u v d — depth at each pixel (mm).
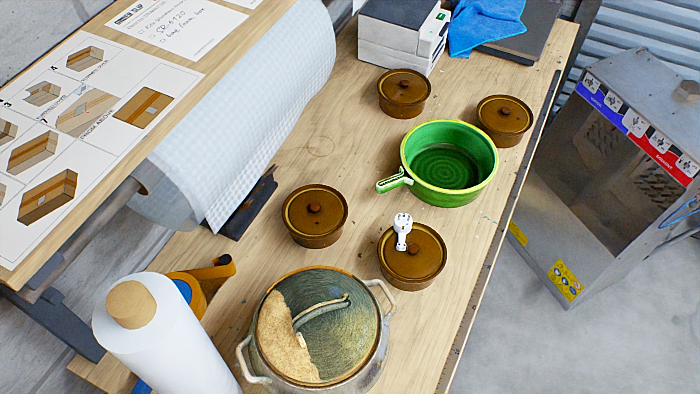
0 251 426
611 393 1730
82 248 603
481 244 1062
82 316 902
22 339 787
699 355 1810
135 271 1001
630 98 1404
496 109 1216
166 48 590
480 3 1447
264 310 814
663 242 1965
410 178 1092
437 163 1182
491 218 1101
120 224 906
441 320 961
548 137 1730
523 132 1175
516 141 1211
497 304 1924
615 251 1589
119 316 478
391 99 1241
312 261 1034
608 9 1897
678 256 2055
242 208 990
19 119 519
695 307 1922
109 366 903
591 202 1710
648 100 1401
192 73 564
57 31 645
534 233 1905
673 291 1961
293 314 798
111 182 481
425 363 912
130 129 512
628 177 1680
